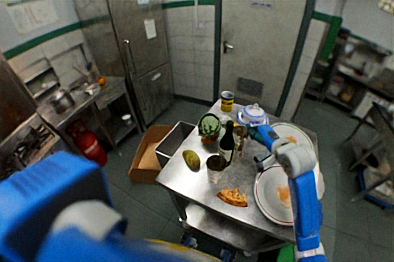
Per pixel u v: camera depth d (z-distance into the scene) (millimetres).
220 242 1220
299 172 297
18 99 851
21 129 943
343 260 942
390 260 787
